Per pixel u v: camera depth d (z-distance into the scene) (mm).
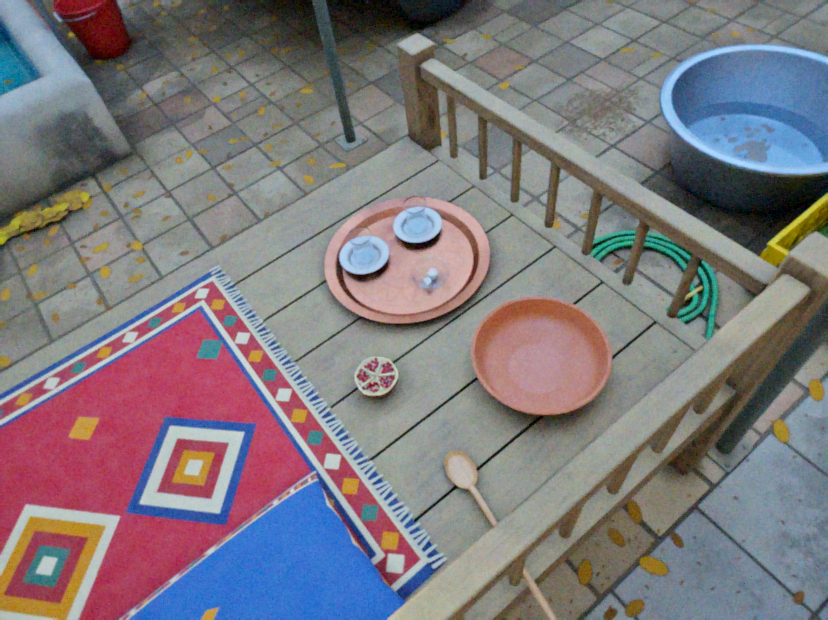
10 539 1074
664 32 2594
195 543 1034
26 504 1111
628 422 771
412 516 1026
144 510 1079
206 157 2424
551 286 1283
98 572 1022
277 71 2753
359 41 2821
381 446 1108
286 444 1124
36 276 2126
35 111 2165
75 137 2307
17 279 2127
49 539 1066
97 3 2976
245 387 1210
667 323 1225
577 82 2453
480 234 1368
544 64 2551
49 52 2306
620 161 2147
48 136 2244
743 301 1743
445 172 1535
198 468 1116
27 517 1095
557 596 1340
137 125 2611
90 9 2750
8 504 1115
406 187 1517
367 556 948
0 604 1008
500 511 1015
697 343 1190
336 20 2964
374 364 1174
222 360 1256
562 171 2150
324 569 903
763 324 834
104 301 2025
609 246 1897
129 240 2184
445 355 1210
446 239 1394
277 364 1238
